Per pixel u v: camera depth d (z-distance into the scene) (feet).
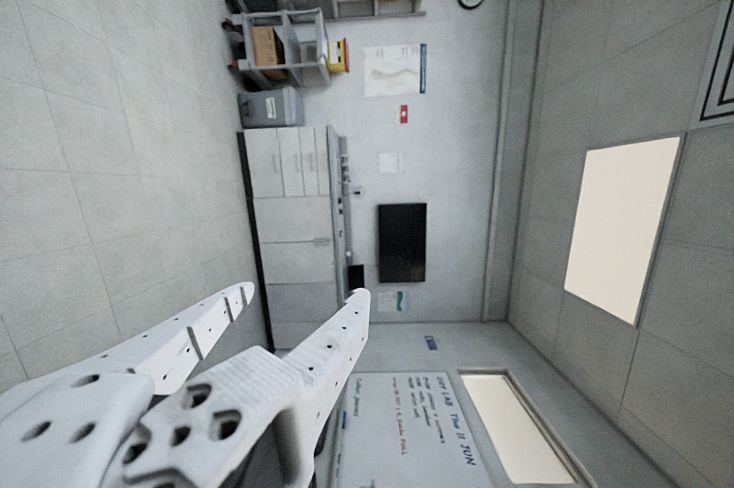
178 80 5.034
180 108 5.064
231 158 6.890
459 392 6.698
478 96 8.105
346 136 8.526
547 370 7.342
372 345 8.830
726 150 3.726
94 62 3.484
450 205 8.981
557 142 7.042
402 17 7.647
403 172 8.743
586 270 6.183
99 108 3.529
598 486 4.540
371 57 7.922
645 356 4.932
